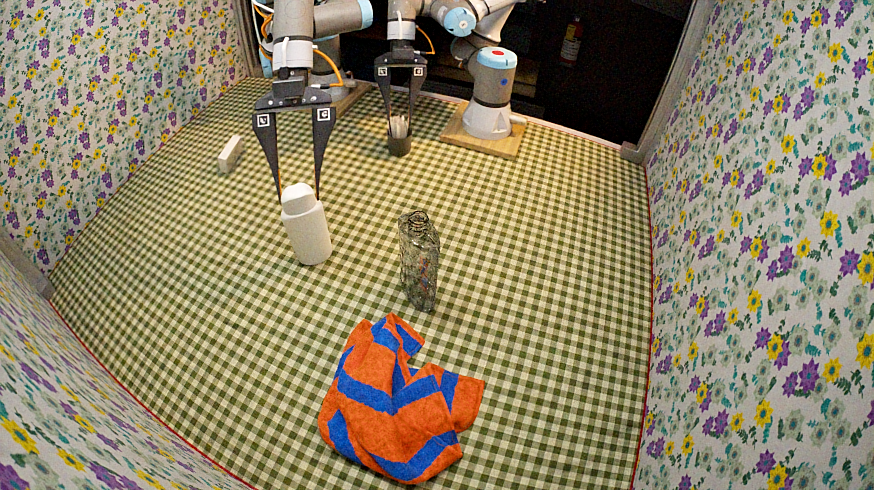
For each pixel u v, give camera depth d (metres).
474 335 0.593
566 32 2.203
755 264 0.341
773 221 0.319
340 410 0.469
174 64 0.813
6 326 0.177
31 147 0.453
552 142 0.934
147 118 0.795
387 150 0.873
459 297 0.636
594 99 2.610
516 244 0.714
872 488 0.062
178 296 0.593
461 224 0.738
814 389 0.183
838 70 0.192
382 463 0.419
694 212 0.556
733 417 0.288
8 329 0.178
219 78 1.014
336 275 0.650
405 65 0.784
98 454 0.156
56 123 0.508
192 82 0.910
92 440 0.169
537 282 0.662
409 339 0.578
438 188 0.799
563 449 0.475
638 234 0.749
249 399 0.495
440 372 0.534
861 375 0.131
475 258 0.689
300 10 0.454
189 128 0.935
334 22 0.557
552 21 2.271
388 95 0.804
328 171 0.819
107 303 0.560
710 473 0.279
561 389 0.537
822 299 0.208
